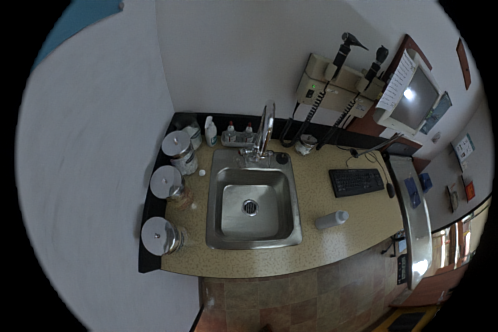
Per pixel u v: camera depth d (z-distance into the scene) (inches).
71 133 3.97
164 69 15.56
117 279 5.80
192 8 9.40
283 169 25.52
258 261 17.01
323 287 39.38
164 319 9.35
